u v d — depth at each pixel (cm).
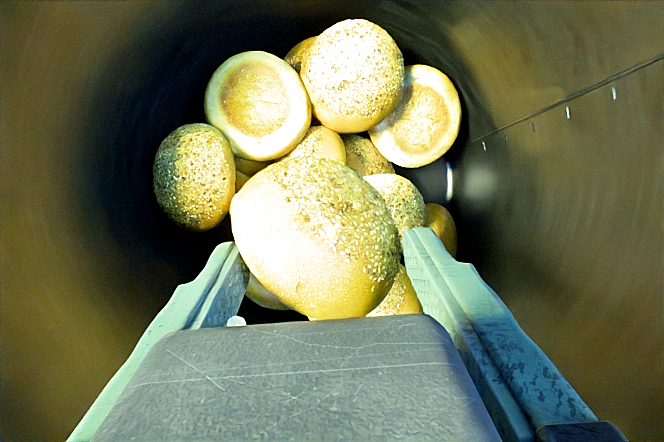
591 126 19.9
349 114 26.9
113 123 24.4
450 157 35.6
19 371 15.2
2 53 17.2
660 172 16.3
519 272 23.3
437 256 12.6
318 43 26.7
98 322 19.7
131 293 22.9
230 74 26.5
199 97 32.0
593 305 17.5
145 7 22.7
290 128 26.4
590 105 19.8
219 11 26.8
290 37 32.8
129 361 9.0
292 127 26.4
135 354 9.2
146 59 25.0
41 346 16.5
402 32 30.3
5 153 17.9
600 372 15.4
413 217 27.0
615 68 18.0
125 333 20.6
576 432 6.1
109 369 18.3
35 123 19.3
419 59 32.0
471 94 29.7
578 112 20.6
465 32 26.1
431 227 29.1
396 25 29.8
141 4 22.3
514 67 24.3
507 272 24.4
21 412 14.3
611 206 18.5
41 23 18.3
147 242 26.6
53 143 20.4
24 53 18.1
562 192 21.9
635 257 16.6
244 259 13.9
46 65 19.2
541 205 23.6
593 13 18.1
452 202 35.4
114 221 24.2
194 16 25.8
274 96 26.6
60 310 18.3
